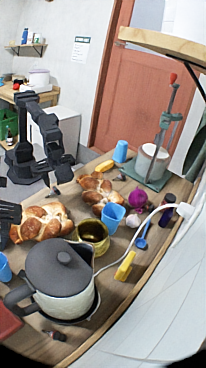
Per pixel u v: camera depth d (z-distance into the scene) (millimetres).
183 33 176
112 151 1046
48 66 1711
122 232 625
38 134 1531
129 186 831
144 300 238
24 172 902
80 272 272
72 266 277
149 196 800
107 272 492
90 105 1605
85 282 261
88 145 1807
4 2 1289
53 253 290
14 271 425
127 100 1462
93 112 1617
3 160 1020
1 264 409
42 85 1553
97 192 664
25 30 1520
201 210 303
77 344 289
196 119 1128
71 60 1517
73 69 1549
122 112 1536
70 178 531
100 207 644
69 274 264
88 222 523
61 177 521
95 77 1456
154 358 54
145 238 617
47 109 1659
